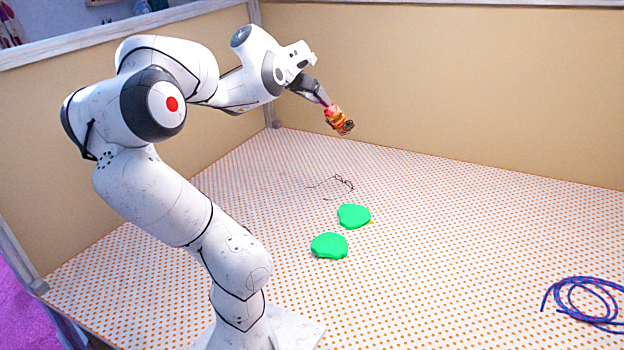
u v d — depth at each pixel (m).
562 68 1.368
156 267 1.299
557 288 1.108
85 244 1.402
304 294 1.161
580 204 1.418
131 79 0.574
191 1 5.707
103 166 0.602
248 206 1.549
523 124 1.523
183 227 0.683
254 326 0.903
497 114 1.552
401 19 1.555
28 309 2.410
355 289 1.163
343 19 1.673
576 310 1.036
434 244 1.299
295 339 1.021
